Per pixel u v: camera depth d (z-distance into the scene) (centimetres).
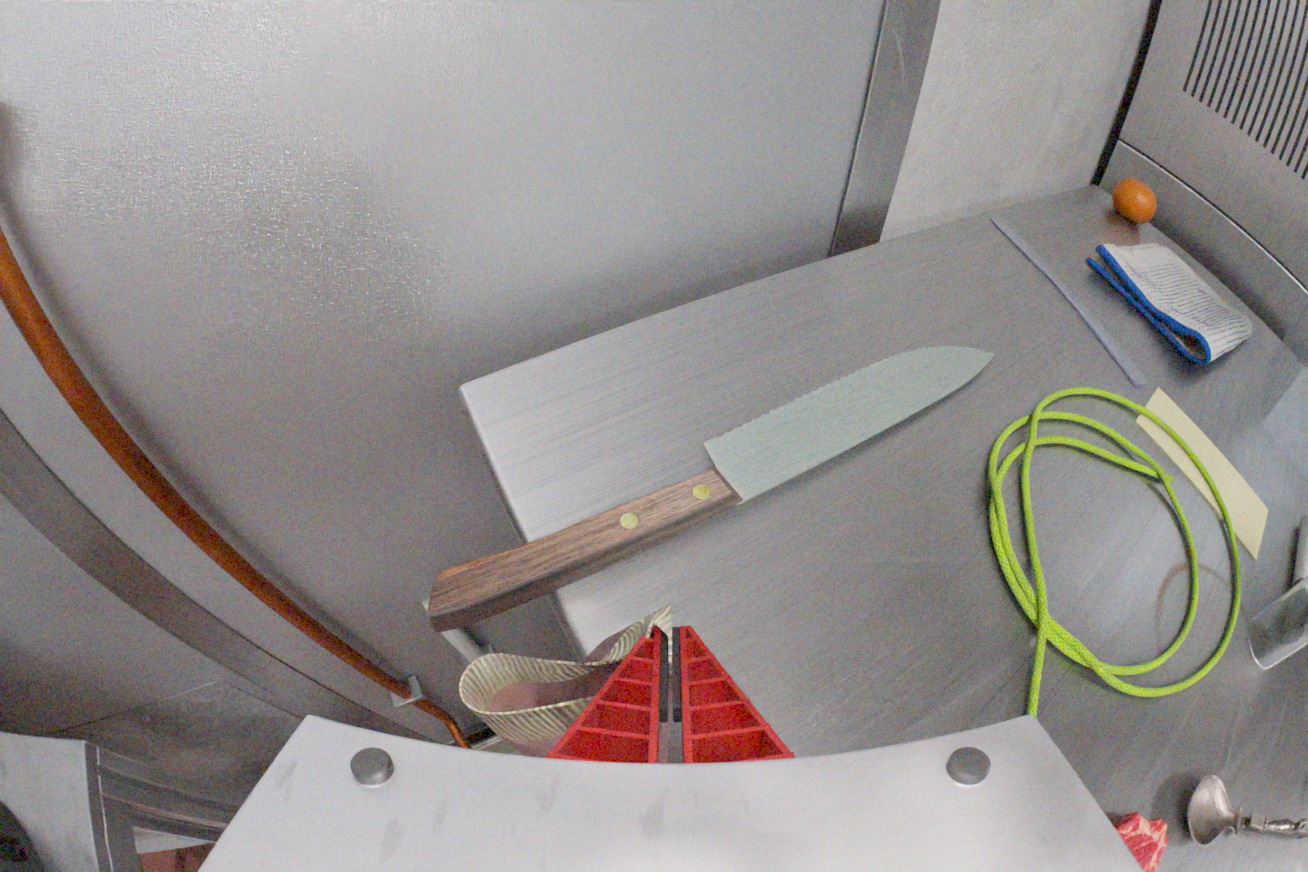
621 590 20.6
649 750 9.0
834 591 20.8
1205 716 14.7
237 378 22.5
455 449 35.0
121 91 11.2
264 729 45.0
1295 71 25.9
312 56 15.8
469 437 35.0
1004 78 38.7
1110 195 56.9
